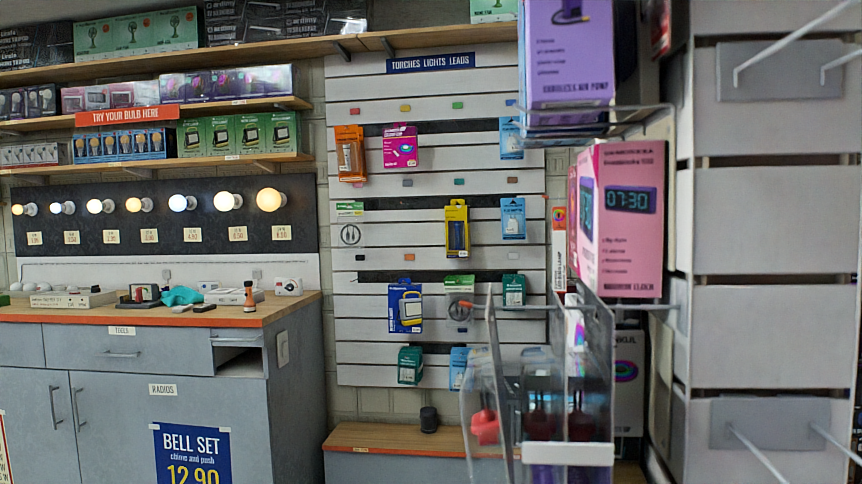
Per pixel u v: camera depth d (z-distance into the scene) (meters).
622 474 0.565
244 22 2.008
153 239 2.343
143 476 1.848
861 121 0.410
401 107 2.111
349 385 2.271
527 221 2.082
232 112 2.198
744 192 0.430
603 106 0.473
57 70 2.159
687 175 0.447
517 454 1.942
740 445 0.445
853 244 0.420
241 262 2.286
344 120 2.159
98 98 2.173
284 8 1.982
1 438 1.938
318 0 1.961
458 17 2.081
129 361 1.813
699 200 0.436
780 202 0.426
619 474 0.566
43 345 1.868
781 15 0.413
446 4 2.083
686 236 0.453
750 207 0.430
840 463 0.436
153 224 2.337
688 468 0.457
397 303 2.041
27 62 2.189
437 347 2.180
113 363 1.824
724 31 0.421
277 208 2.239
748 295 0.436
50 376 1.873
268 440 1.756
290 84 2.031
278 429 1.817
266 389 1.740
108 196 2.361
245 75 2.052
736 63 0.419
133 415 1.831
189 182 2.291
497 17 1.870
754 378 0.441
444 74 2.081
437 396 2.221
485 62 2.052
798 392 0.449
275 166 2.245
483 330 2.147
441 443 2.052
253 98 2.055
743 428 0.443
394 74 2.124
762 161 0.437
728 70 0.420
